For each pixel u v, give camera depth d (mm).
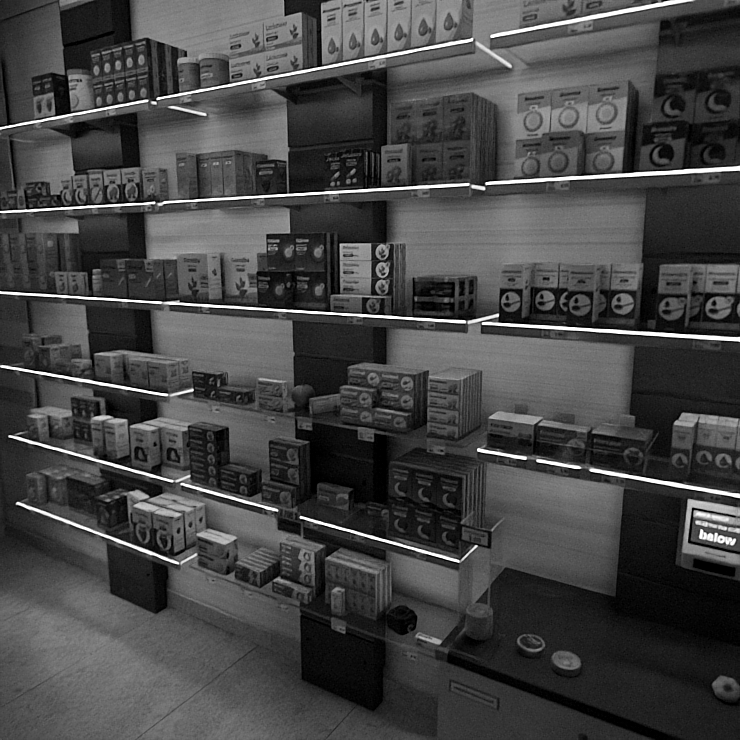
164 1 2185
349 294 1762
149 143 2338
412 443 1940
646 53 1437
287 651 2373
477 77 1650
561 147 1352
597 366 1607
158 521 2312
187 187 1971
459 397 1587
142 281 2145
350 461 1978
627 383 1575
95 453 2457
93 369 2452
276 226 2084
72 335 2790
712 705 1275
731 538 1343
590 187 1312
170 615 2652
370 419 1733
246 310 1879
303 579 2034
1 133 2398
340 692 2163
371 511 1893
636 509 1535
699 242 1371
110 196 2152
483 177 1584
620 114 1333
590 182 1310
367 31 1554
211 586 2561
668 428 1466
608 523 1657
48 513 2674
